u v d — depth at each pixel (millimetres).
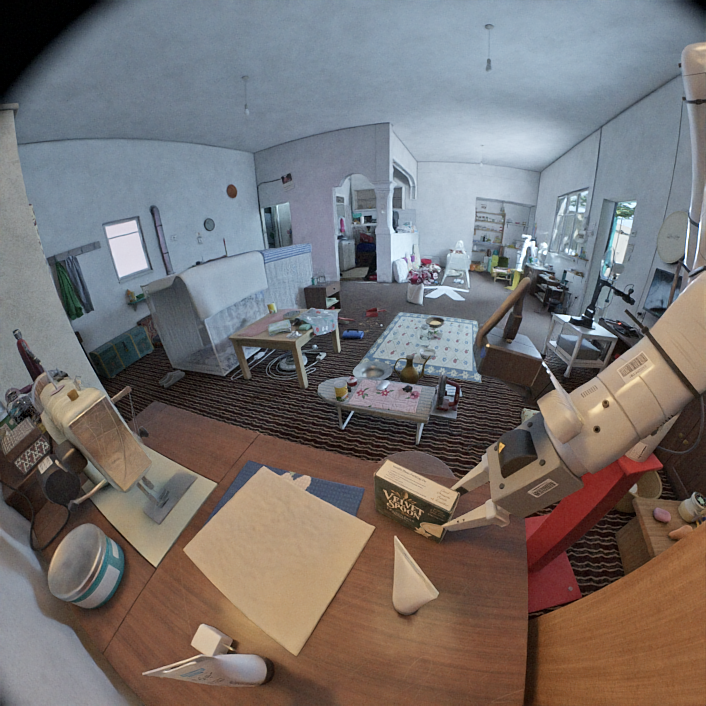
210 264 1679
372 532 343
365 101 2390
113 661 136
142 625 188
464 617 249
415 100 2371
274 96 1913
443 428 1625
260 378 2110
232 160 3406
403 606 218
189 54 751
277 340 1736
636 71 735
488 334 168
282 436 1551
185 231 3152
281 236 5606
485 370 164
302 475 419
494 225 6787
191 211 3104
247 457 446
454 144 4120
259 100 1918
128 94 826
